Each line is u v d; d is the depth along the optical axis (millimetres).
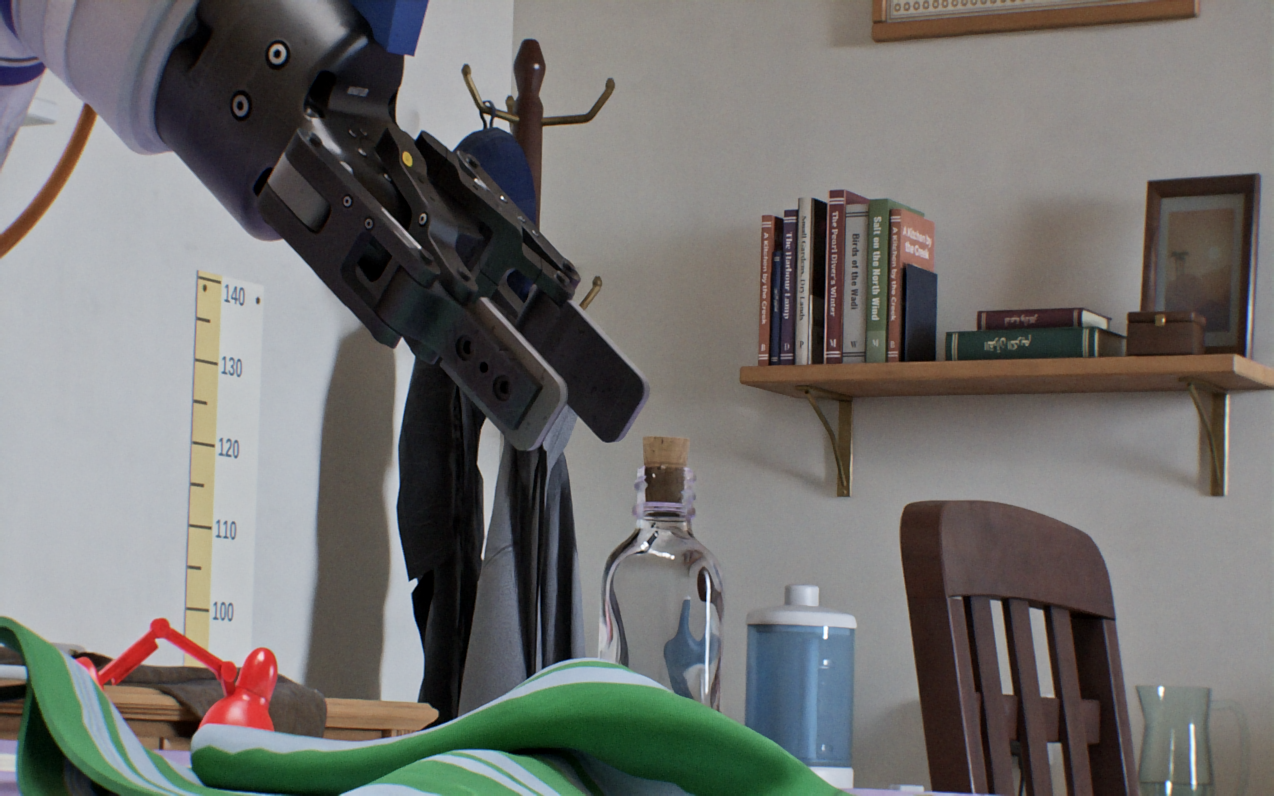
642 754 895
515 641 4394
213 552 4416
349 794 795
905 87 4775
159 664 4310
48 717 836
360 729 3903
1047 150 4645
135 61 984
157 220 4316
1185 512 4490
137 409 4273
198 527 4386
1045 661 4585
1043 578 2779
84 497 4171
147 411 4293
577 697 897
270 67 973
